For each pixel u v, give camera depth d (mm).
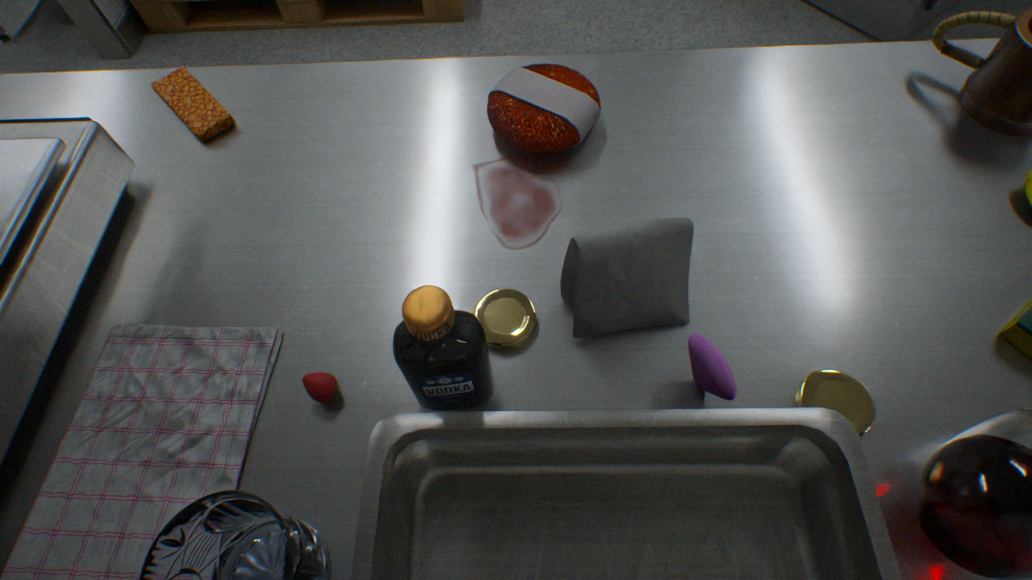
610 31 2065
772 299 499
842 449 369
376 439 385
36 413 475
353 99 652
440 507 421
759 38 2010
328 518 423
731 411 385
